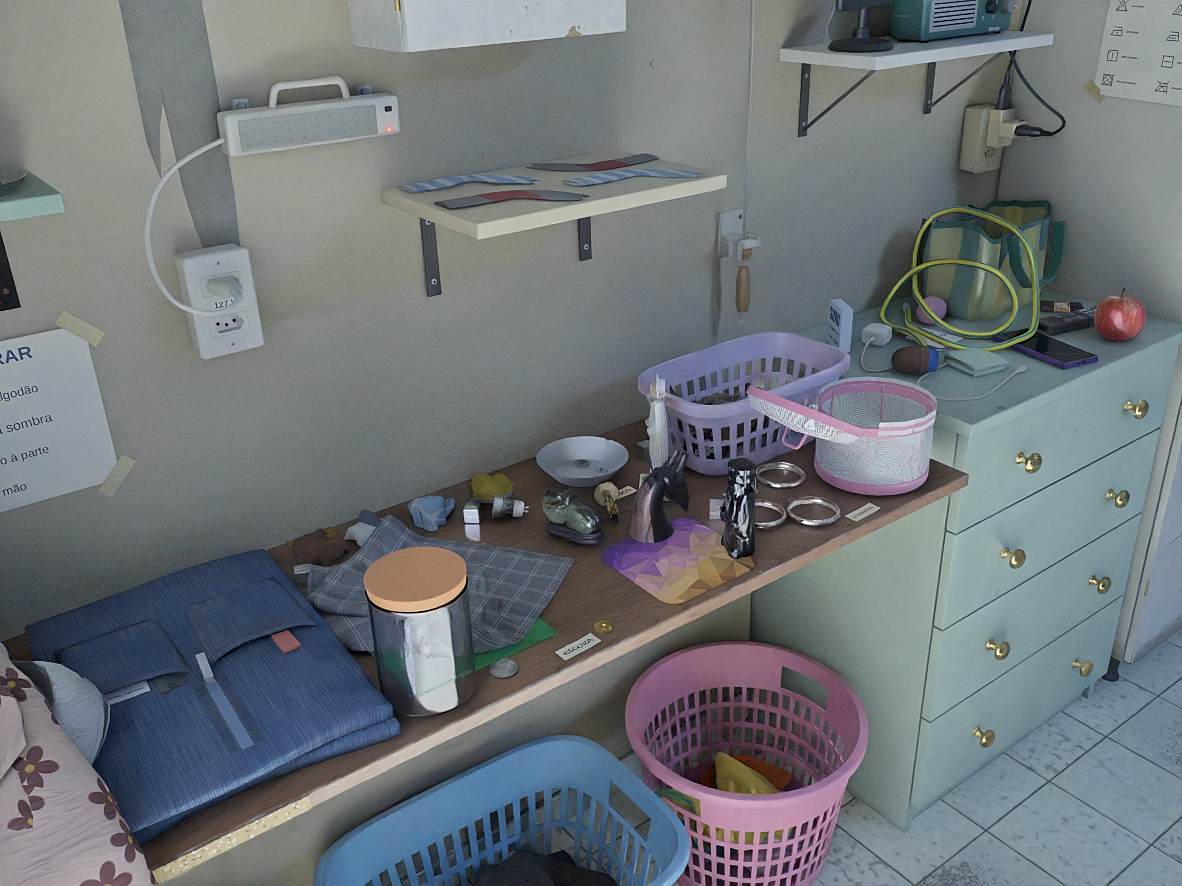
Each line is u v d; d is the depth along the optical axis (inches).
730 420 57.98
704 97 62.71
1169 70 70.58
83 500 48.63
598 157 57.93
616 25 50.84
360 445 56.41
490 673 44.75
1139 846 73.32
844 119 70.46
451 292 56.66
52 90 42.46
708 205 65.65
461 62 52.67
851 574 71.93
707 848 68.72
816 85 67.85
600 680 74.38
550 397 63.21
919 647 68.72
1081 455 70.30
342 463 56.11
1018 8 77.55
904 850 73.60
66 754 35.37
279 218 49.73
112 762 38.86
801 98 67.18
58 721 37.22
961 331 72.16
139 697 42.08
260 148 46.58
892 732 73.03
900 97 73.10
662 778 65.22
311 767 40.03
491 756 70.37
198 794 37.17
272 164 48.71
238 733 39.91
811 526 54.77
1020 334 71.46
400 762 41.06
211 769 38.29
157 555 51.63
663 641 77.13
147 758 38.91
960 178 80.19
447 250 55.67
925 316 74.09
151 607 47.74
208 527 52.74
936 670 68.15
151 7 43.49
